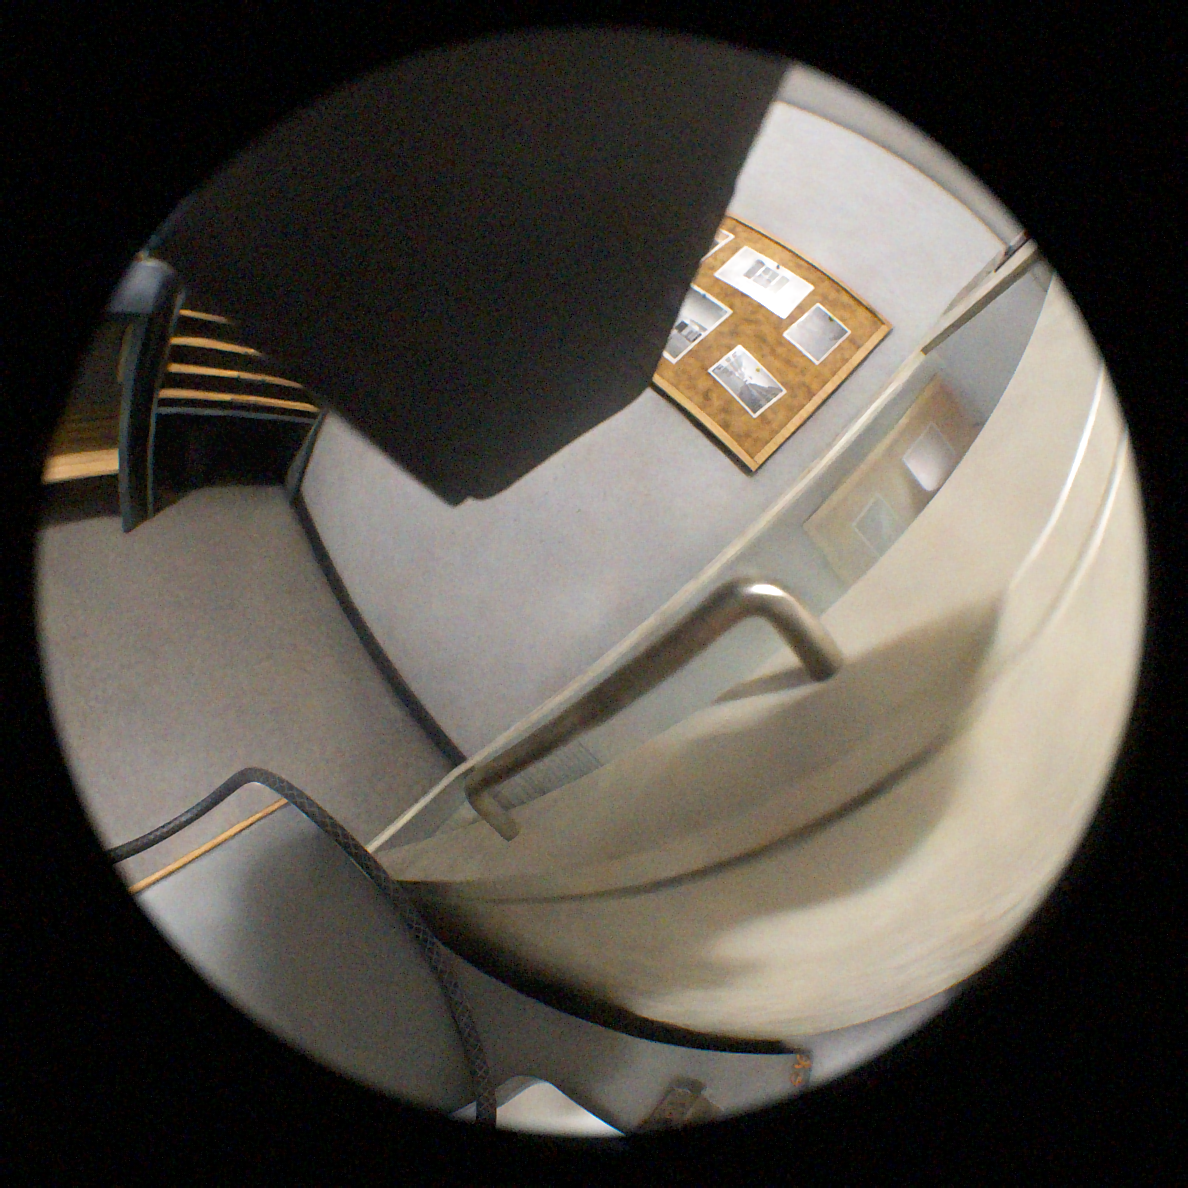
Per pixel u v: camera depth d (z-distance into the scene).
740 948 0.067
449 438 0.061
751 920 0.063
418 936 0.087
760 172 0.341
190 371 0.366
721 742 0.094
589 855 0.085
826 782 0.053
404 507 0.863
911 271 0.293
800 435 0.505
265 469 1.087
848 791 0.051
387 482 0.876
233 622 0.667
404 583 0.912
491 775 0.127
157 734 0.283
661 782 0.100
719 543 0.597
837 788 0.052
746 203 0.394
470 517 0.782
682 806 0.079
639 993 0.100
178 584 0.528
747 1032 0.089
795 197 0.340
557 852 0.099
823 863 0.053
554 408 0.080
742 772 0.073
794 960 0.060
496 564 0.777
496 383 0.055
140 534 0.422
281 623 0.823
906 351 0.371
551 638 0.759
